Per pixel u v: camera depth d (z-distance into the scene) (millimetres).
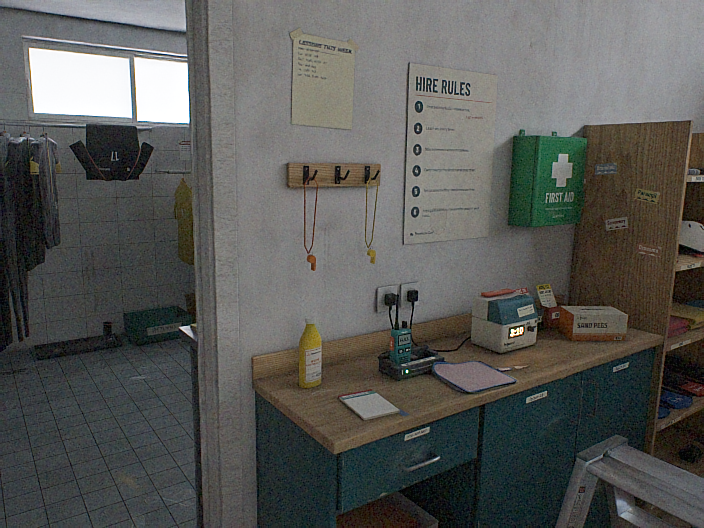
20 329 4032
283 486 1548
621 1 2373
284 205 1613
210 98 1430
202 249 1544
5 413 3364
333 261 1741
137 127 4704
